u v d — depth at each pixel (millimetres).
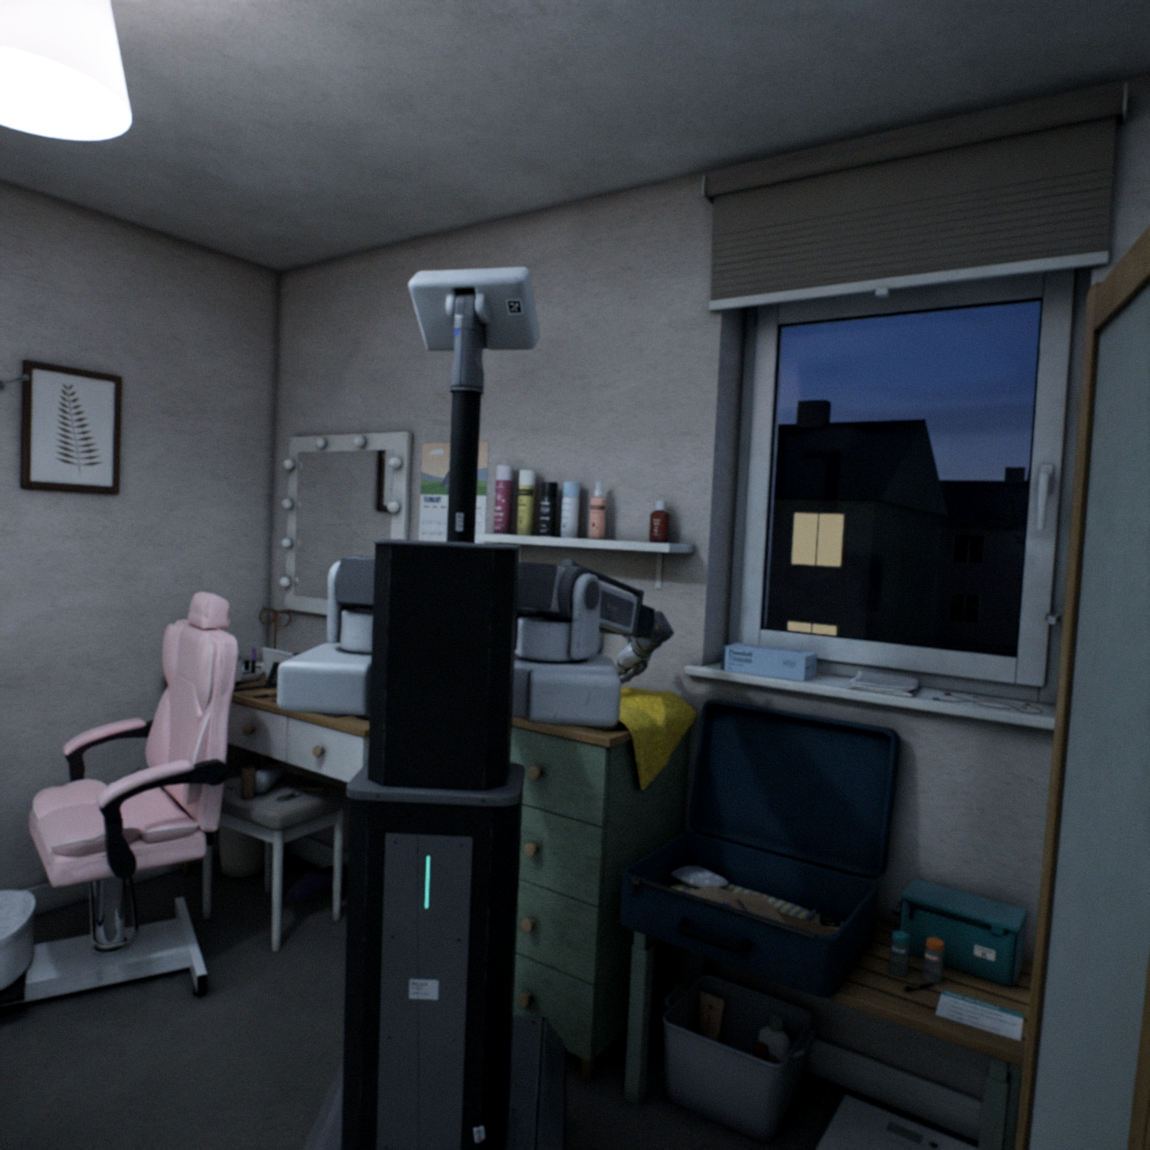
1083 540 973
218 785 2258
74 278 2617
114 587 2795
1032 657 1883
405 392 2843
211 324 3020
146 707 2917
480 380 1443
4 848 2561
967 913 1701
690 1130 1825
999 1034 1486
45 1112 1768
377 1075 1285
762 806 2067
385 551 1272
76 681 2712
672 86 1767
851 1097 1922
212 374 3038
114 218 2705
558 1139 1502
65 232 2584
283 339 3232
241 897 2852
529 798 2002
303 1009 2212
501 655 1290
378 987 1277
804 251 2013
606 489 2377
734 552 2324
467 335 1424
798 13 1495
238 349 3118
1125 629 789
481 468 2647
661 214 2258
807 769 2015
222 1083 1899
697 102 1828
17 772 2579
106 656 2789
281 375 3243
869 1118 1852
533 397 2523
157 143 2144
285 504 3132
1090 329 968
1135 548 775
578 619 1496
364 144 2108
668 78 1736
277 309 3245
